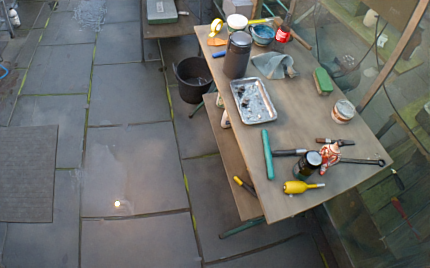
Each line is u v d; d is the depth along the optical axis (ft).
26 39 7.439
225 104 2.656
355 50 6.687
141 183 3.829
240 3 4.292
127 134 4.756
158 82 6.062
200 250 2.777
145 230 3.075
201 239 2.929
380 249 1.885
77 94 5.660
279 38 3.161
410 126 1.876
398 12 2.040
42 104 5.290
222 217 3.236
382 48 2.500
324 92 2.610
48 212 3.154
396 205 1.995
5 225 2.801
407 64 2.198
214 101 4.399
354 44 6.948
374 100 4.945
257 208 2.640
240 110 2.492
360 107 2.487
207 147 4.480
